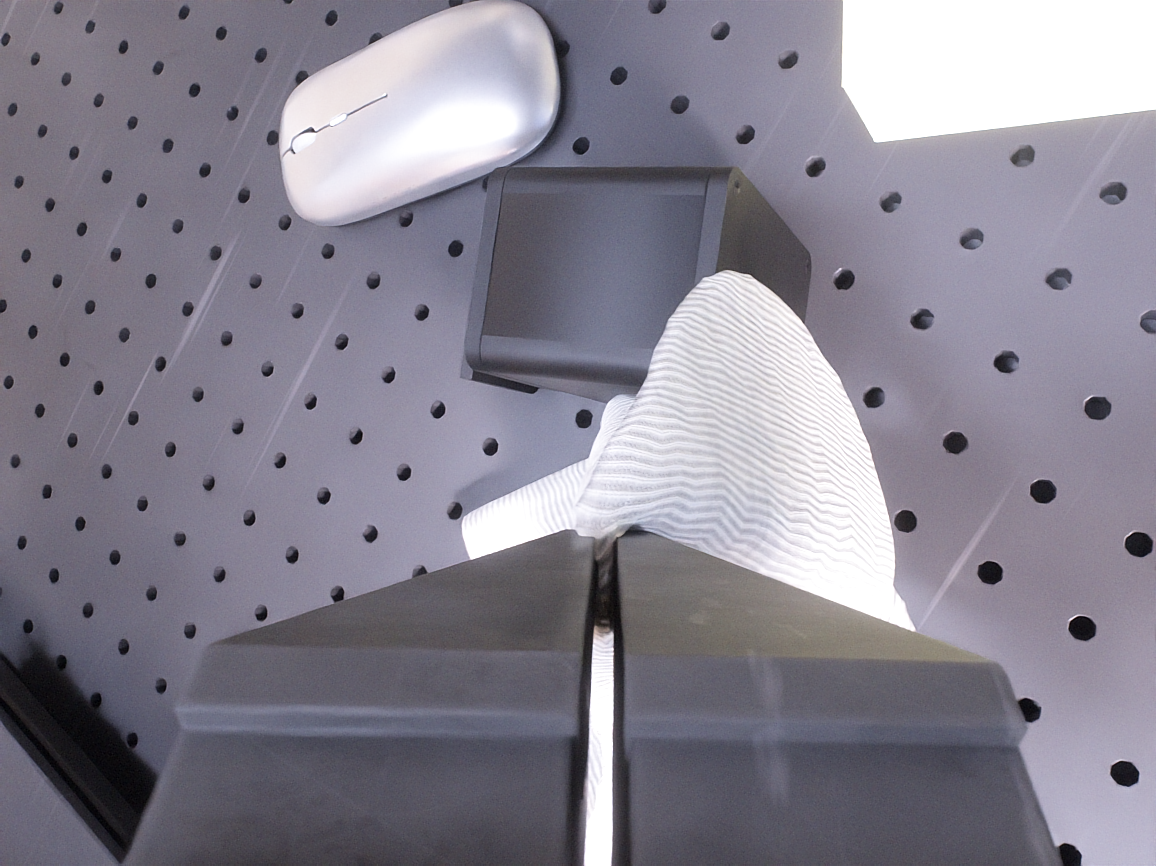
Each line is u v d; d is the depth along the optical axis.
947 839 0.055
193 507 0.368
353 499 0.338
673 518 0.150
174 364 0.379
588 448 0.302
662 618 0.076
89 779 0.365
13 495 0.410
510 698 0.060
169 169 0.390
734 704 0.060
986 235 0.260
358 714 0.059
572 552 0.120
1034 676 0.245
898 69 0.273
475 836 0.055
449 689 0.060
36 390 0.411
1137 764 0.234
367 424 0.338
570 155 0.315
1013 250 0.257
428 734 0.060
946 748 0.060
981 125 0.263
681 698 0.060
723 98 0.295
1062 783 0.240
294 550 0.351
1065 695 0.242
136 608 0.375
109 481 0.388
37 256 0.418
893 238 0.270
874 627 0.074
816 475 0.191
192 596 0.364
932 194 0.267
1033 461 0.250
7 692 0.385
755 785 0.058
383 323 0.340
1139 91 0.248
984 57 0.264
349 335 0.345
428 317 0.332
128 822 0.356
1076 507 0.245
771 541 0.169
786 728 0.060
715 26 0.299
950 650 0.066
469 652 0.063
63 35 0.425
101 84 0.412
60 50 0.425
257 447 0.358
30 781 0.338
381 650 0.063
